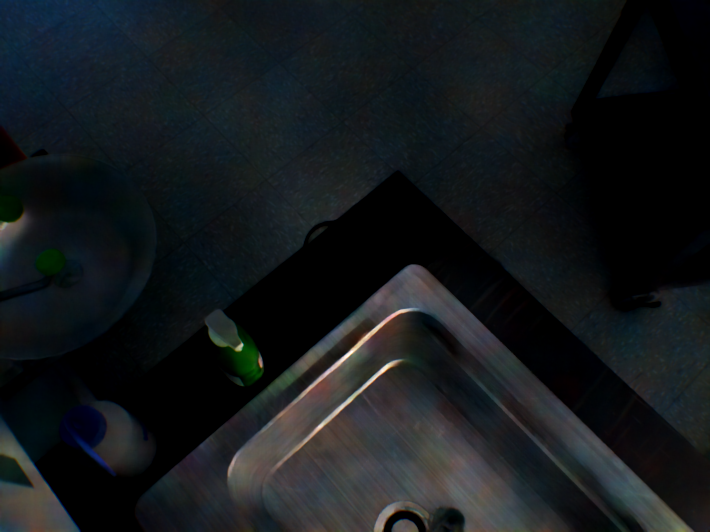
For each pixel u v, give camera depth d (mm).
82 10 2257
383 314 891
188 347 875
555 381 859
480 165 2027
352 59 2180
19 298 932
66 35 2215
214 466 815
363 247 932
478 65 2172
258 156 2036
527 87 2139
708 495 806
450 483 992
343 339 878
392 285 905
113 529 789
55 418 1264
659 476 814
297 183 2000
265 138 2062
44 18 2243
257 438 837
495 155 2040
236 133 2068
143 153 2039
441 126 2081
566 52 2194
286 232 1937
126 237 959
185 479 809
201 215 1958
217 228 1942
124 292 928
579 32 2227
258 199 1979
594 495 839
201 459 818
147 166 2022
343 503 981
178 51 2191
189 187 1994
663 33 1412
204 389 854
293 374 858
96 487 807
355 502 981
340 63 2174
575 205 1975
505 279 914
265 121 2086
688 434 1718
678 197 1766
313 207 1969
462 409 1030
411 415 1030
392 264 922
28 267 952
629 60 2182
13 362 908
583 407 846
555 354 873
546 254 1913
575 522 955
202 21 2240
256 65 2170
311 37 2215
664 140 1834
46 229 972
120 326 1826
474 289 908
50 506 420
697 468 818
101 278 947
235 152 2042
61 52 2188
